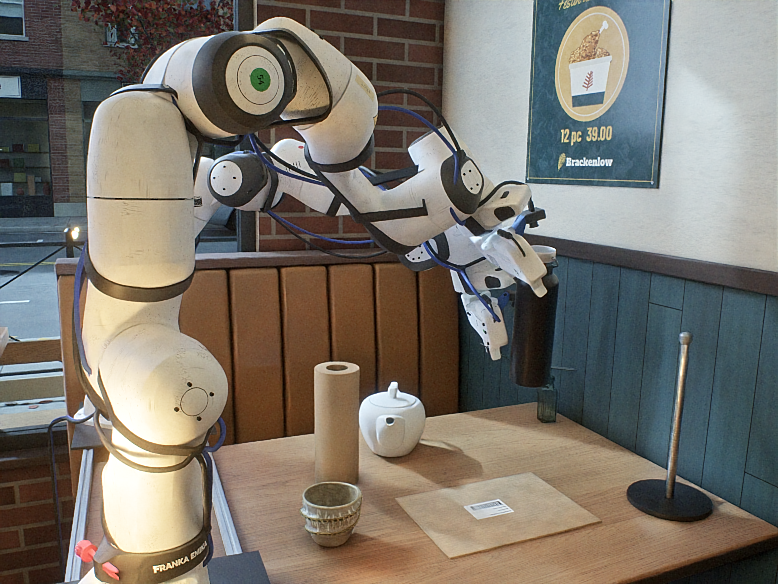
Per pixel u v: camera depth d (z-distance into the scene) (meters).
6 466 1.796
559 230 1.655
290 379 1.908
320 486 1.109
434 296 2.079
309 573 0.988
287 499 1.213
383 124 2.100
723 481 1.243
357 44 2.024
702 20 1.229
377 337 2.017
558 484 1.292
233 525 1.080
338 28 1.992
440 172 0.969
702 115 1.244
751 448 1.184
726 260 1.215
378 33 2.044
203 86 0.664
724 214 1.213
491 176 1.924
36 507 1.873
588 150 1.534
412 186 0.997
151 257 0.685
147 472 0.709
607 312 1.514
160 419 0.648
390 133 2.115
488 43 1.898
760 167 1.139
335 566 1.007
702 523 1.146
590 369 1.577
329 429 1.235
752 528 1.129
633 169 1.408
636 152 1.397
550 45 1.636
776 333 1.129
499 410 1.698
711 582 1.277
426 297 2.068
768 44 1.109
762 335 1.154
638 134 1.389
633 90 1.394
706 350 1.266
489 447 1.465
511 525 1.130
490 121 1.912
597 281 1.539
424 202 0.976
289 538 1.083
